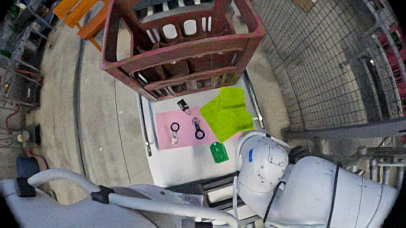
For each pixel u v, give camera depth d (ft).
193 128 1.969
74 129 4.158
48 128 4.199
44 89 4.583
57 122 4.234
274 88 4.216
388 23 2.174
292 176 0.517
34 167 3.564
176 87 2.093
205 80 2.100
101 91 4.384
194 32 2.271
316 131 2.481
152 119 2.016
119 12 1.217
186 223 0.313
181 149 1.927
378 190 0.197
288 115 4.043
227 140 1.925
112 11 1.060
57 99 4.429
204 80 2.048
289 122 4.001
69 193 3.672
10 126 3.178
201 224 0.315
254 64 4.383
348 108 3.984
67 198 3.622
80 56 4.754
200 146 1.928
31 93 4.010
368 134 1.178
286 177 1.345
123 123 4.150
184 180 1.844
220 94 2.015
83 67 4.629
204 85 2.034
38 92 4.584
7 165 2.420
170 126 1.961
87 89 4.428
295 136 3.333
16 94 3.786
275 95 4.174
